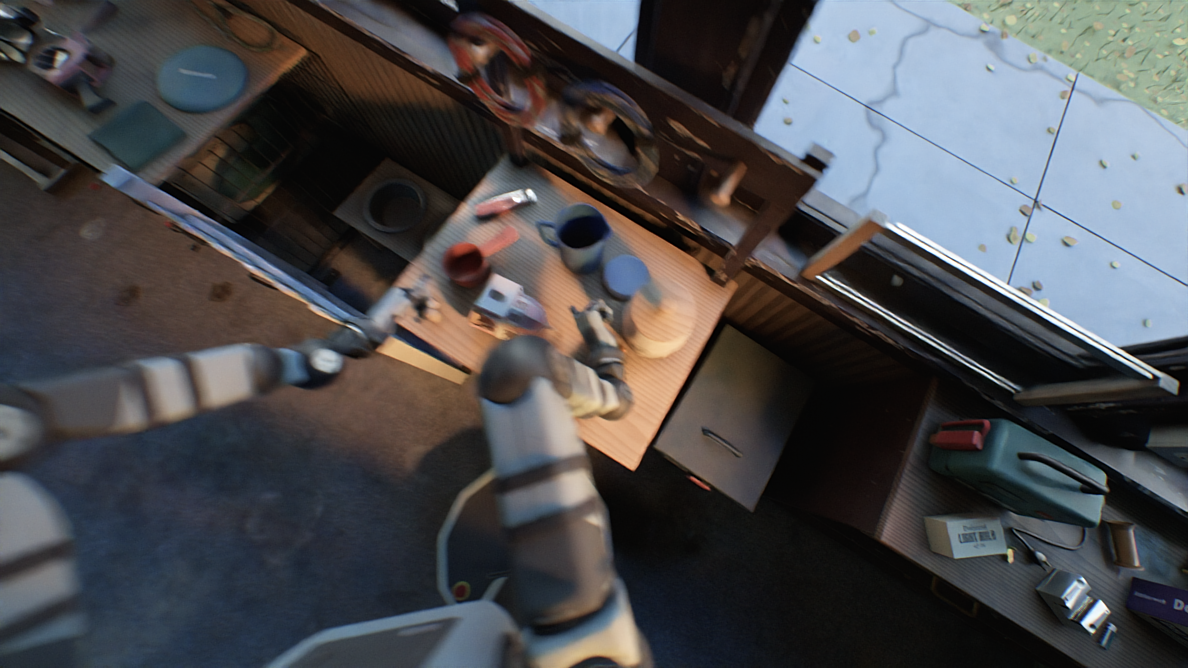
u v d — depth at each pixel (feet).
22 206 5.524
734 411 4.032
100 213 5.604
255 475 4.991
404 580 4.868
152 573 4.639
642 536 5.251
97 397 1.284
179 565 4.686
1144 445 2.842
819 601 5.265
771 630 5.124
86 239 5.498
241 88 3.892
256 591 4.696
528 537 1.283
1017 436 2.610
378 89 4.497
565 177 3.955
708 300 3.296
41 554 1.111
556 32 1.932
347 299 5.642
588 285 3.226
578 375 1.845
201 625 4.566
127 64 3.875
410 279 3.096
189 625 4.555
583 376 1.942
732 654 5.014
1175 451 2.487
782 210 2.228
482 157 4.556
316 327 5.506
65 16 3.938
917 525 2.943
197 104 3.772
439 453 5.261
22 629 1.061
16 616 1.060
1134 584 2.969
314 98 5.334
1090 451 2.943
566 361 1.770
